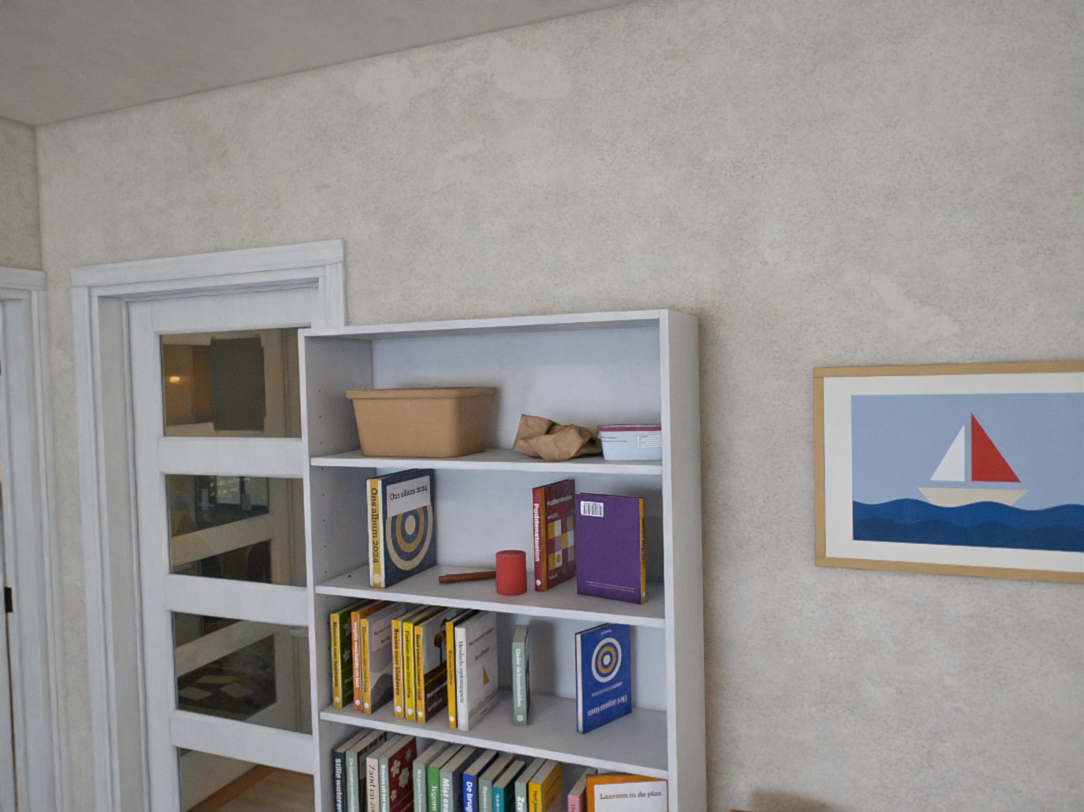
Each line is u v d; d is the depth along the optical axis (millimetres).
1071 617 1594
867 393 1700
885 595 1724
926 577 1692
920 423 1664
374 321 2192
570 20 1939
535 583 1825
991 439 1616
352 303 2217
